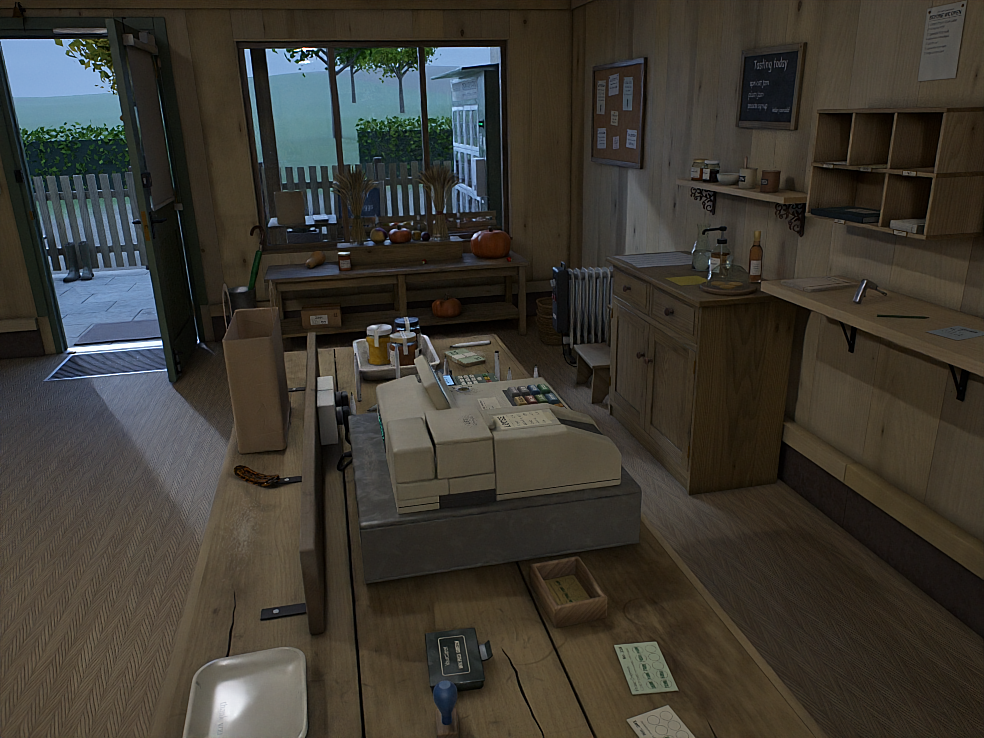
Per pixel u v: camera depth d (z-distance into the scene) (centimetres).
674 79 394.7
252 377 146.1
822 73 279.8
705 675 88.8
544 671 90.1
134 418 413.5
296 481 138.1
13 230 502.5
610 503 111.1
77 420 412.7
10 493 332.9
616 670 90.0
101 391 456.3
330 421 143.6
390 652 93.9
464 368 197.8
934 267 236.5
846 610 241.9
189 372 486.6
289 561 113.7
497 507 107.1
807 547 276.9
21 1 461.9
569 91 553.6
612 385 392.5
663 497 315.1
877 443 269.4
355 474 117.6
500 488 107.7
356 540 118.9
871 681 212.0
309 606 95.8
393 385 136.5
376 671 90.8
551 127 559.1
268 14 495.0
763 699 85.0
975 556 224.5
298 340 550.3
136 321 610.9
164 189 479.2
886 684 210.8
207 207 524.4
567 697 86.0
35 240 507.2
